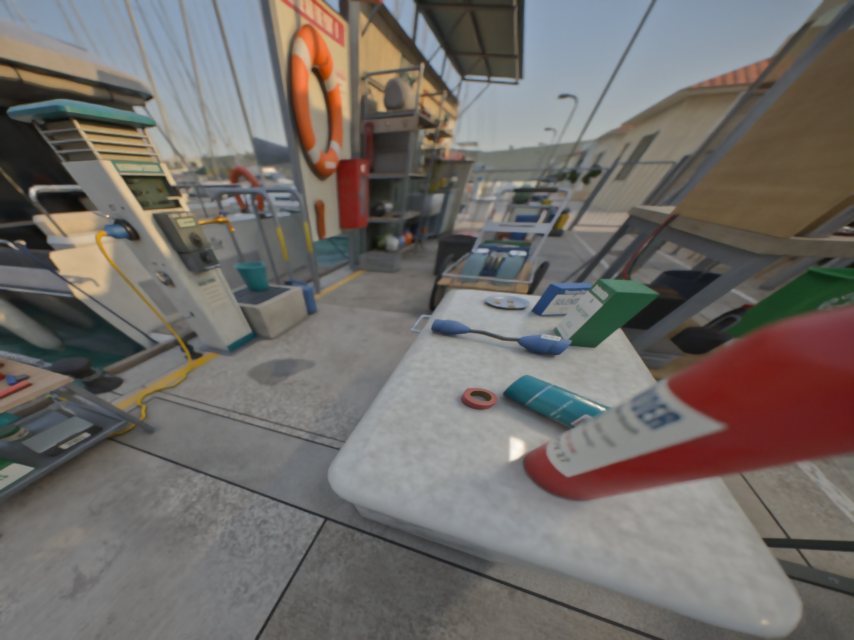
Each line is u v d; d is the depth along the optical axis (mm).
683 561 265
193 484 938
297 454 1037
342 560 744
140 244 1091
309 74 1611
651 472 213
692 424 173
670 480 213
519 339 584
